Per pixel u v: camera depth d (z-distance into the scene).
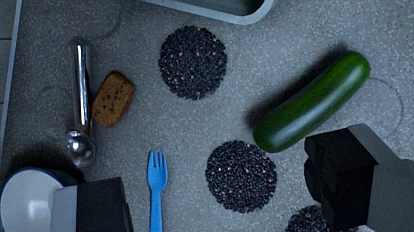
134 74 0.616
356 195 0.100
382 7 0.485
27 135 0.706
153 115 0.613
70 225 0.090
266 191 0.561
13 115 0.712
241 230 0.587
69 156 0.680
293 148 0.545
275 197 0.563
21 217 0.688
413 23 0.475
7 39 0.675
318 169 0.108
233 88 0.563
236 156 0.568
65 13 0.645
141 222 0.646
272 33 0.534
